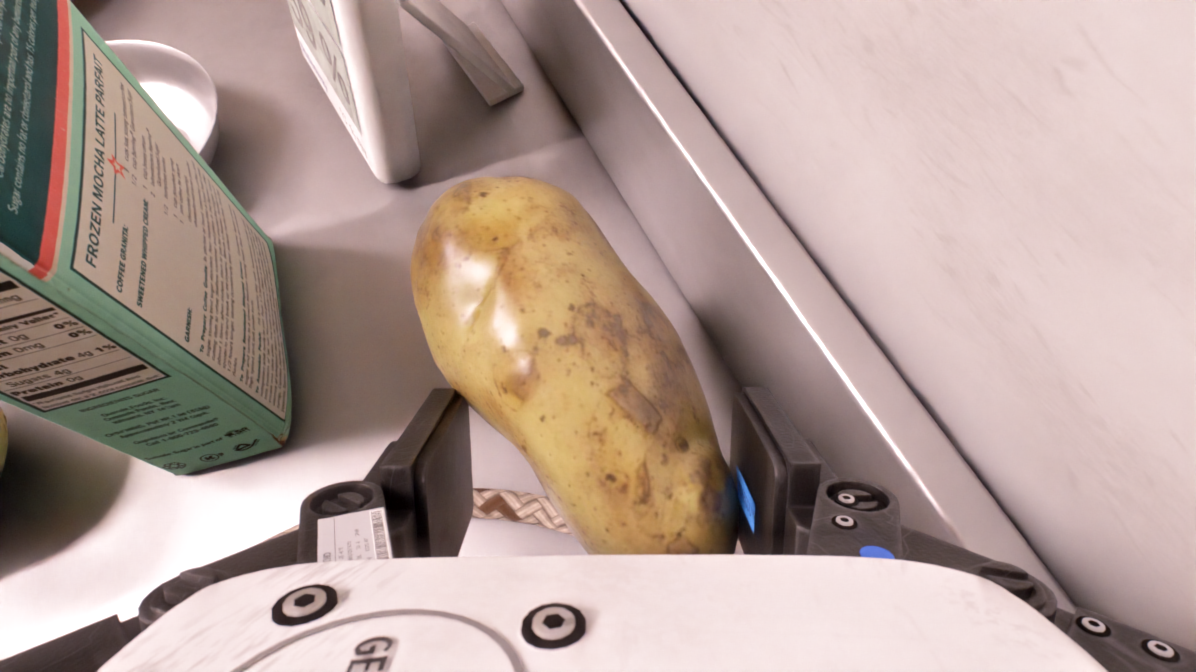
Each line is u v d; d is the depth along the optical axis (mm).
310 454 231
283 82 315
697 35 199
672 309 254
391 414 237
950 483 152
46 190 141
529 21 300
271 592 73
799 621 66
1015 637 66
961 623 67
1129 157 97
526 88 309
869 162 150
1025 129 110
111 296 152
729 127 204
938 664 61
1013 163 115
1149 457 114
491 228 139
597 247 150
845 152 156
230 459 224
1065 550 143
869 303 173
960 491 151
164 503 225
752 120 190
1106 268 107
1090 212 106
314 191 284
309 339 252
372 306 258
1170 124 90
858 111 146
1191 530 113
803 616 67
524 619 64
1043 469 139
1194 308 97
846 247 172
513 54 320
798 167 178
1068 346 120
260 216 279
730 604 68
